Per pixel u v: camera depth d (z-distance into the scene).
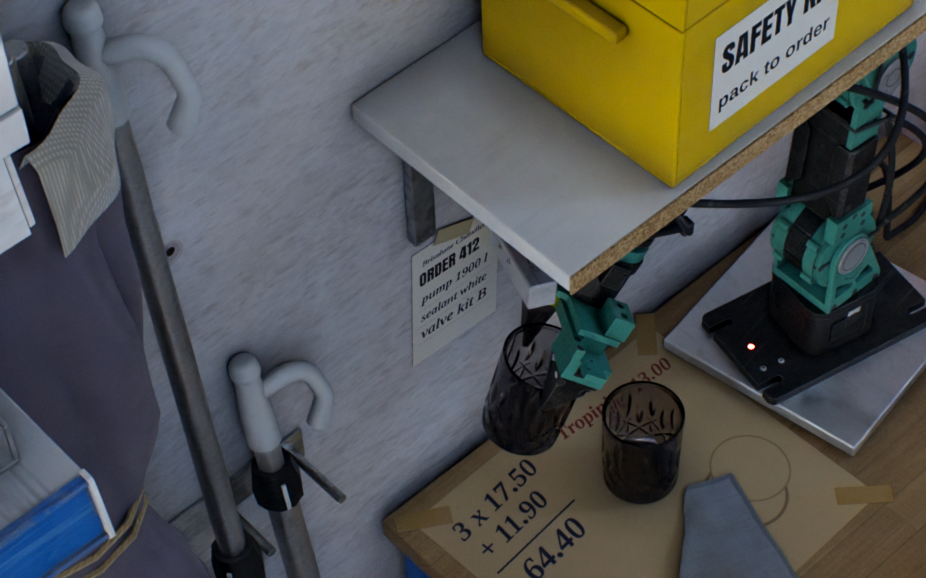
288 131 1.745
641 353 2.299
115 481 1.575
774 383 2.251
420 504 2.186
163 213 1.693
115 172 1.416
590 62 1.698
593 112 1.734
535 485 2.196
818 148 2.081
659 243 2.291
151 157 1.646
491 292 2.104
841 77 1.783
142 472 1.590
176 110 1.529
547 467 2.210
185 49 1.605
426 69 1.802
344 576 2.220
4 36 1.471
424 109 1.773
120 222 1.482
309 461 2.048
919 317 2.287
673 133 1.666
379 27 1.752
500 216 1.698
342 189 1.841
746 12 1.638
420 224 1.931
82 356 1.466
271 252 1.820
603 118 1.728
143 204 1.598
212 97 1.656
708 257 2.388
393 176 1.882
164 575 1.647
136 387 1.510
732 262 2.375
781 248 2.176
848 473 2.195
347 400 2.034
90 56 1.500
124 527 1.590
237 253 1.788
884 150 1.838
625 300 2.309
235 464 1.963
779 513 2.167
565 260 1.668
